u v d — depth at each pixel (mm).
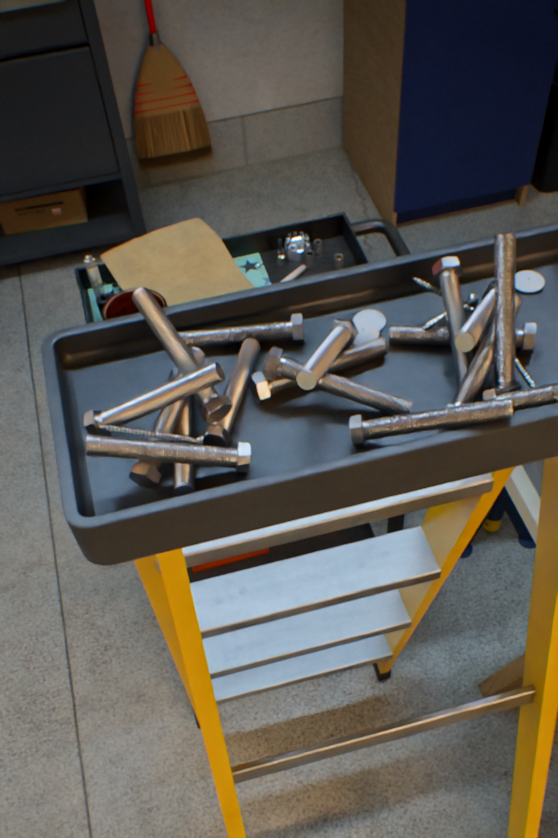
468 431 445
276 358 469
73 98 2364
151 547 452
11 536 2215
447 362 504
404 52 2332
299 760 713
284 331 510
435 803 1754
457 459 458
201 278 1458
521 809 888
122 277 1441
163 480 465
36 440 2405
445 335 501
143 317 513
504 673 1688
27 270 2854
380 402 471
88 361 522
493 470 476
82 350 520
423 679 1915
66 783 1824
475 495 763
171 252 1454
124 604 2075
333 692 1909
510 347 460
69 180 2559
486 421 475
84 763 1848
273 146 3088
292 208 2967
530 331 490
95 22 2220
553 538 589
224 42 2744
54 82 2317
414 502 746
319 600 1028
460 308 492
